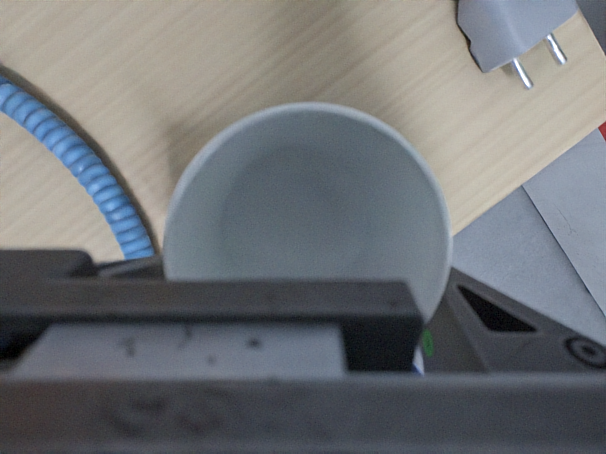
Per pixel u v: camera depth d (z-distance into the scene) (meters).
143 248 0.146
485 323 0.084
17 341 0.050
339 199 0.154
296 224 0.155
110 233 0.155
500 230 1.124
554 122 0.164
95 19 0.143
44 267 0.052
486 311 0.083
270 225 0.154
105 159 0.151
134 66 0.147
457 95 0.159
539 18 0.130
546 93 0.162
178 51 0.147
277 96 0.153
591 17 0.543
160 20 0.145
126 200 0.146
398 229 0.113
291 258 0.157
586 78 0.163
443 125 0.160
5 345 0.051
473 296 0.085
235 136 0.079
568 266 1.159
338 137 0.103
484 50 0.145
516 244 1.135
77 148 0.138
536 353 0.066
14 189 0.150
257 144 0.108
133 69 0.147
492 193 0.167
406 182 0.094
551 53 0.147
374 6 0.151
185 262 0.089
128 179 0.153
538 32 0.131
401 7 0.152
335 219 0.156
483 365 0.064
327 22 0.151
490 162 0.165
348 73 0.154
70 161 0.137
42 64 0.144
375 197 0.129
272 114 0.075
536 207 1.113
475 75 0.159
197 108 0.151
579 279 1.169
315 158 0.145
